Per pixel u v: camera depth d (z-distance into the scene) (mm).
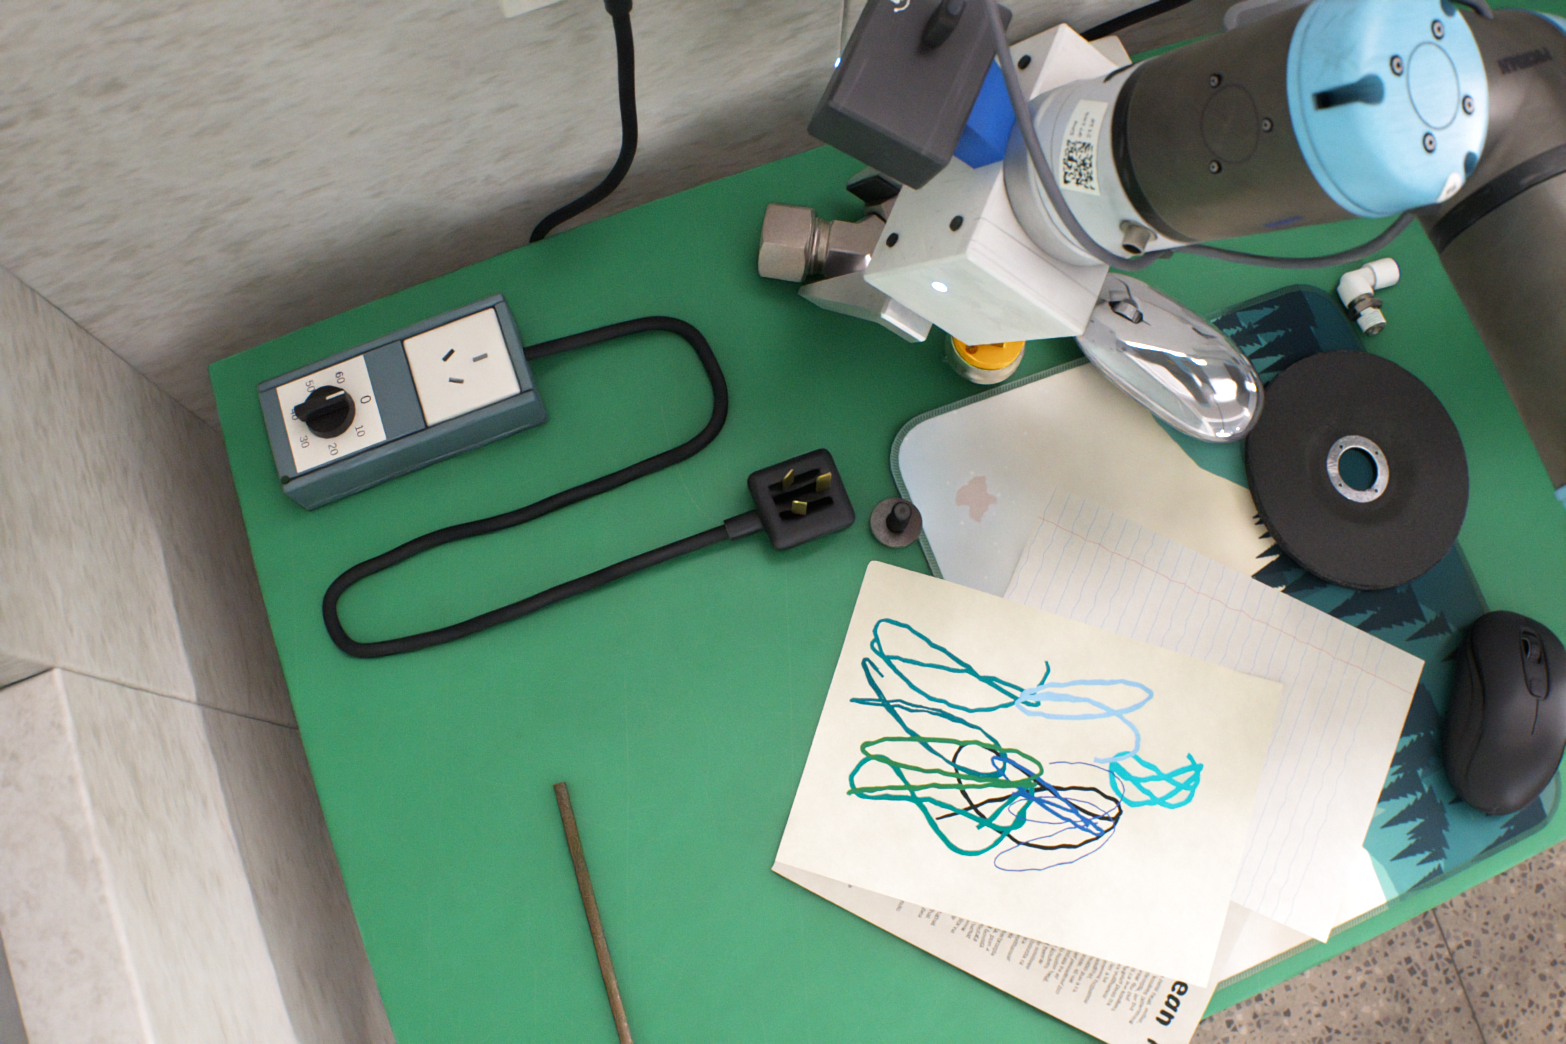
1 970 412
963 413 591
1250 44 314
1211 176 334
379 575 578
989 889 538
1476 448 590
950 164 455
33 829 431
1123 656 561
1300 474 571
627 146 531
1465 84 295
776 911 539
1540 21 347
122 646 511
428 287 614
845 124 396
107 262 540
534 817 550
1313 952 531
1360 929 533
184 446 673
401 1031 526
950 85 394
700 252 617
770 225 581
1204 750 549
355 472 563
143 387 637
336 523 584
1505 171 332
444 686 565
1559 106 329
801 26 575
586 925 538
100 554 519
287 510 586
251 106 483
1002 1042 524
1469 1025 1240
